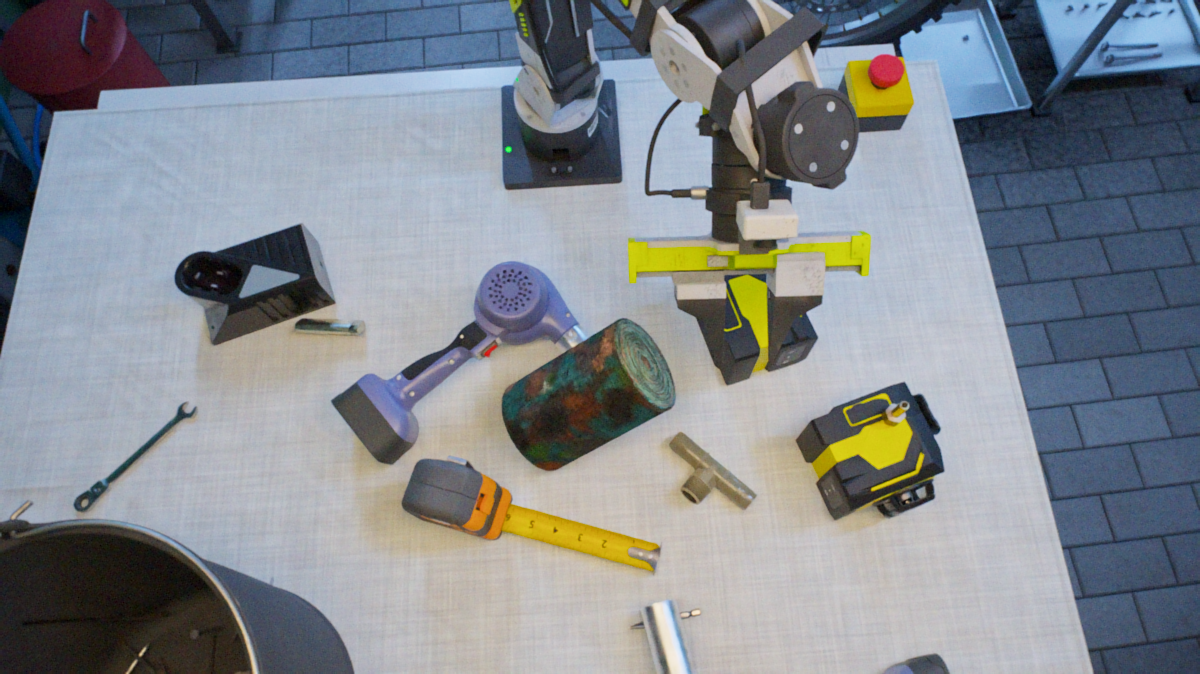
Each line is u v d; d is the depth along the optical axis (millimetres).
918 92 1019
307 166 986
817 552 818
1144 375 1822
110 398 881
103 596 703
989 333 902
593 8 2209
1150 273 1914
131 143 999
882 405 788
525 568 814
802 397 877
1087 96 2100
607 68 1039
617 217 958
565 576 811
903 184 971
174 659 778
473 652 787
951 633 790
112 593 708
